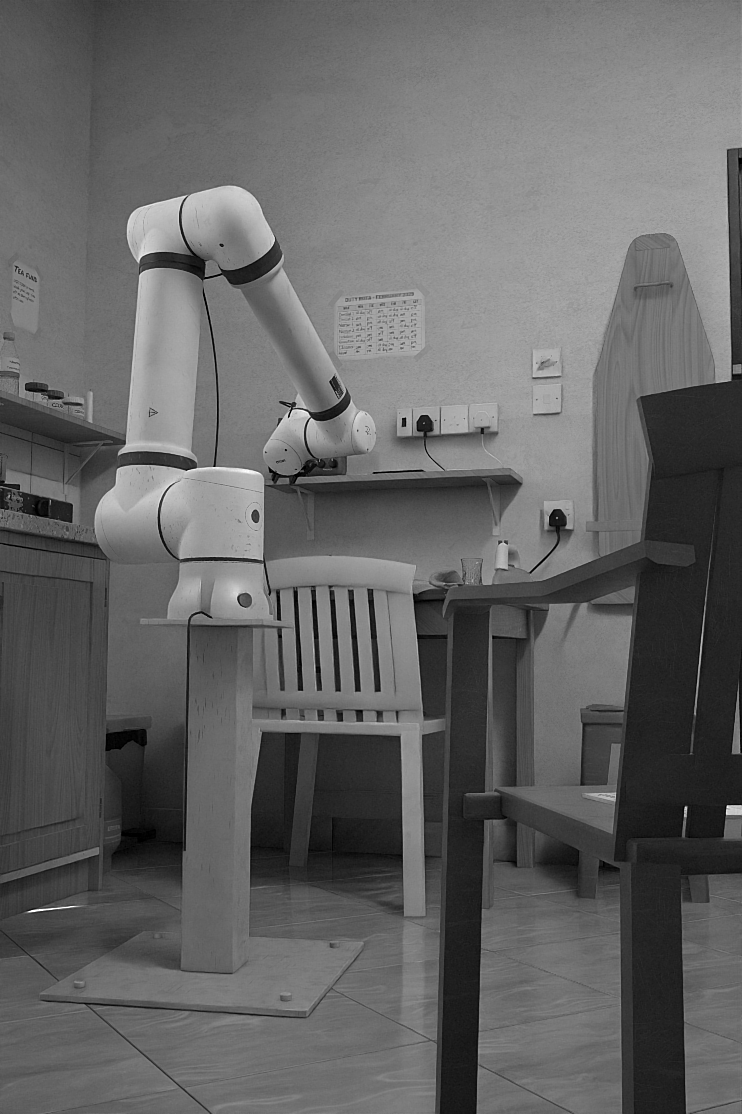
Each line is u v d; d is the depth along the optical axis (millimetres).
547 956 2313
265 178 3840
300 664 3561
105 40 4074
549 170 3548
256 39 3893
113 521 2289
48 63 3826
